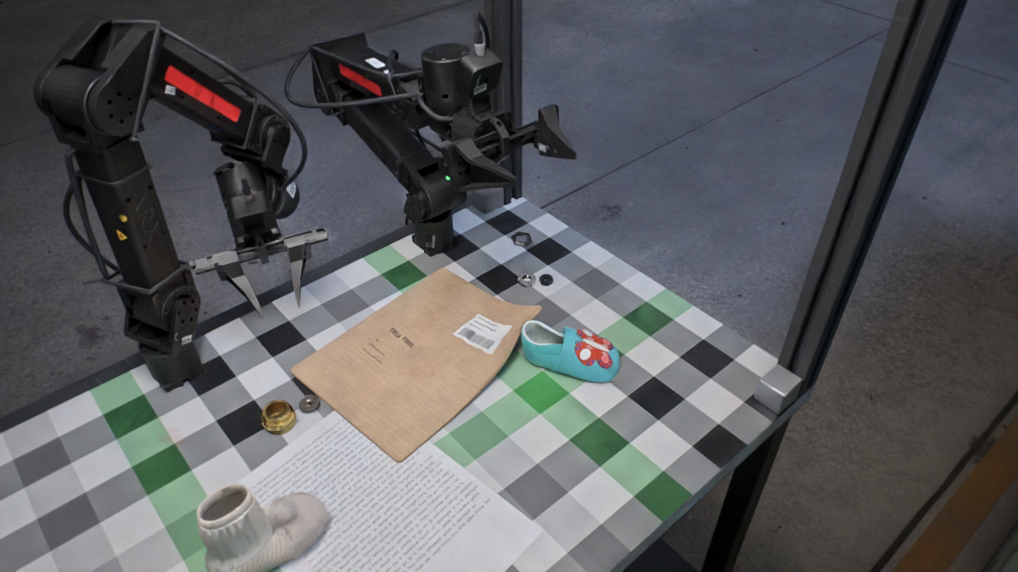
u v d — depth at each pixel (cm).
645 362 95.0
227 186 93.7
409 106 94.3
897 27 61.9
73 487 81.5
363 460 83.8
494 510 78.7
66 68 71.8
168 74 78.0
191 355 91.9
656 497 79.8
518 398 90.6
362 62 104.4
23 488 81.5
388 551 75.3
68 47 73.1
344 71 108.9
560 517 78.1
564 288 106.3
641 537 76.2
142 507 79.5
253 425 87.9
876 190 69.9
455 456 84.2
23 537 76.9
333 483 81.5
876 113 66.6
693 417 88.1
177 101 80.2
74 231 83.8
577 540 76.0
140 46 71.9
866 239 75.8
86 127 70.8
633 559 77.2
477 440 85.8
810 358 85.5
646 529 76.9
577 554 74.8
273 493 80.6
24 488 81.5
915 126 67.7
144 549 75.7
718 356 95.7
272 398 91.0
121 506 79.6
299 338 99.0
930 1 59.9
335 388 91.6
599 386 92.0
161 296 85.7
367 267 110.4
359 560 74.5
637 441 85.5
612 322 100.8
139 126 76.3
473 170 84.5
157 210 81.4
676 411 88.8
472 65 82.3
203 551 75.5
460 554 74.9
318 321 101.5
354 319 101.8
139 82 72.9
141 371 94.7
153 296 83.9
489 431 86.8
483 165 81.4
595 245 114.0
